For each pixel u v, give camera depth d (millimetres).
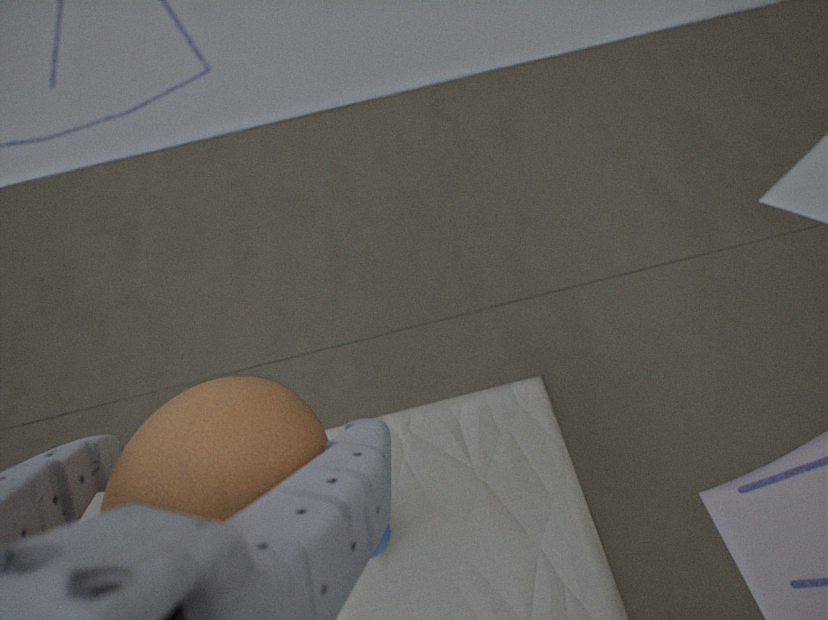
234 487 106
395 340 368
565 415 336
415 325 371
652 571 295
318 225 415
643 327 357
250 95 482
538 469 322
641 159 417
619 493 314
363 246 403
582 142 429
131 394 367
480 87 464
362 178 432
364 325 375
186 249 416
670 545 300
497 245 394
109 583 58
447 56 483
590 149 425
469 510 315
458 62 478
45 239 431
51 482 116
